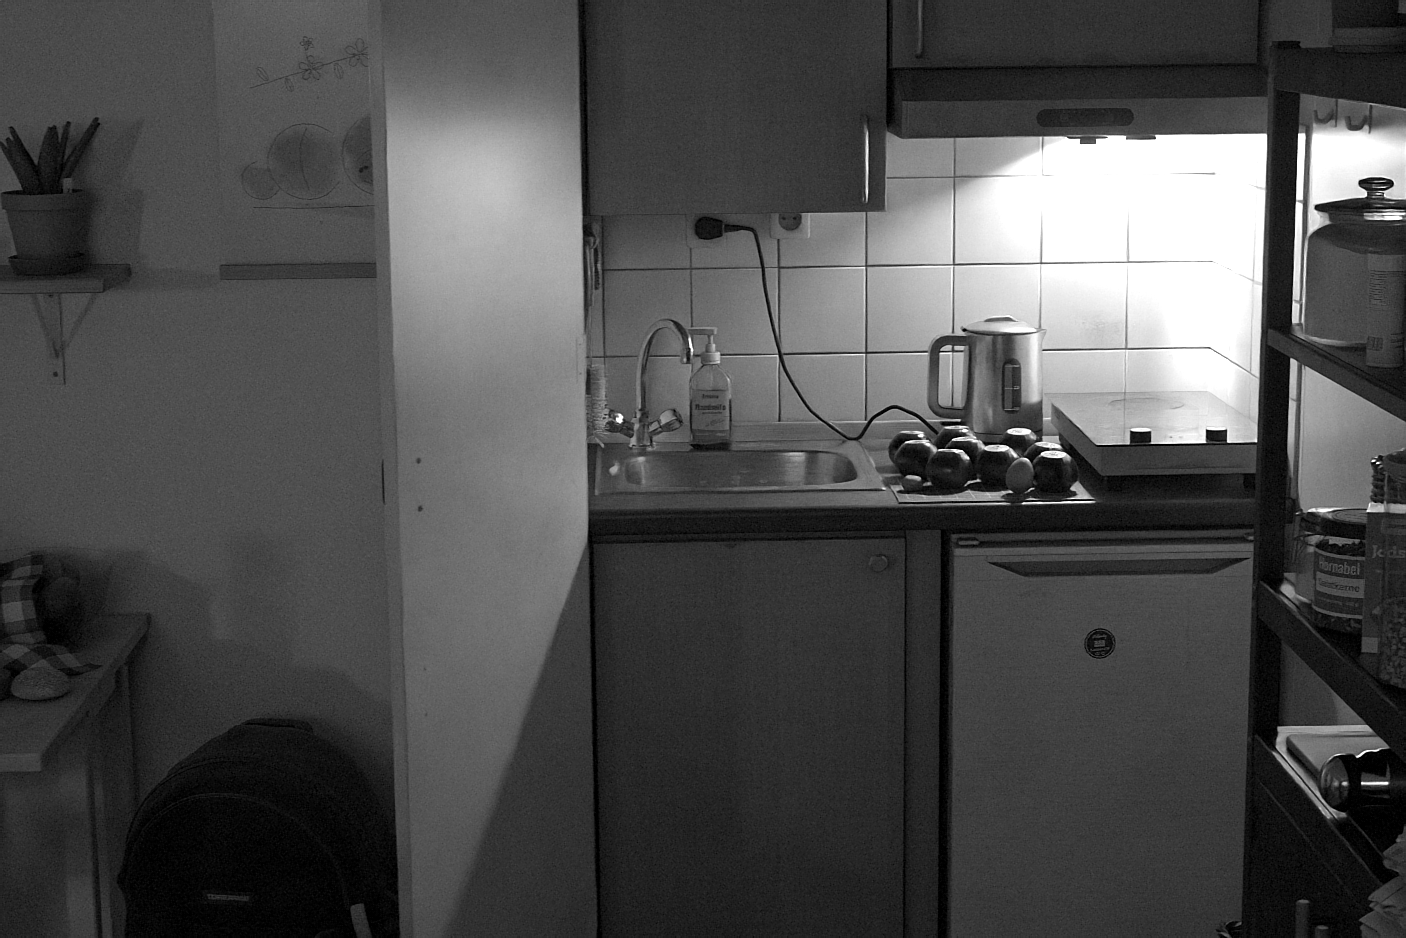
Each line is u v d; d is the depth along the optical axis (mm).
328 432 3764
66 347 3728
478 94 3398
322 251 3704
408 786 3355
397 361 3253
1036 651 3880
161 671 3827
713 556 3853
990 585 3858
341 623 3821
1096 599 3867
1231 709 3907
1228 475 4030
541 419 3631
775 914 3967
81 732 3480
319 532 3793
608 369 4367
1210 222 4348
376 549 3800
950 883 3960
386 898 3669
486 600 3517
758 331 4362
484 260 3445
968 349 4254
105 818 3787
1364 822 2578
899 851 3952
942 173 4318
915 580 3884
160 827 3530
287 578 3805
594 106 3949
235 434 3760
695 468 4281
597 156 3964
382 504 3787
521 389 3569
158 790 3573
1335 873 2598
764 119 3961
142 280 3712
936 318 4366
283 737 3646
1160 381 4399
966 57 3951
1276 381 2842
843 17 3934
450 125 3335
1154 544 3859
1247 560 3862
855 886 3961
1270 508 2870
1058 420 4278
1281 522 2873
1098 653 3883
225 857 3511
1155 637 3881
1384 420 3382
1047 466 3876
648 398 4379
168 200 3691
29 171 3535
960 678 3885
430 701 3393
